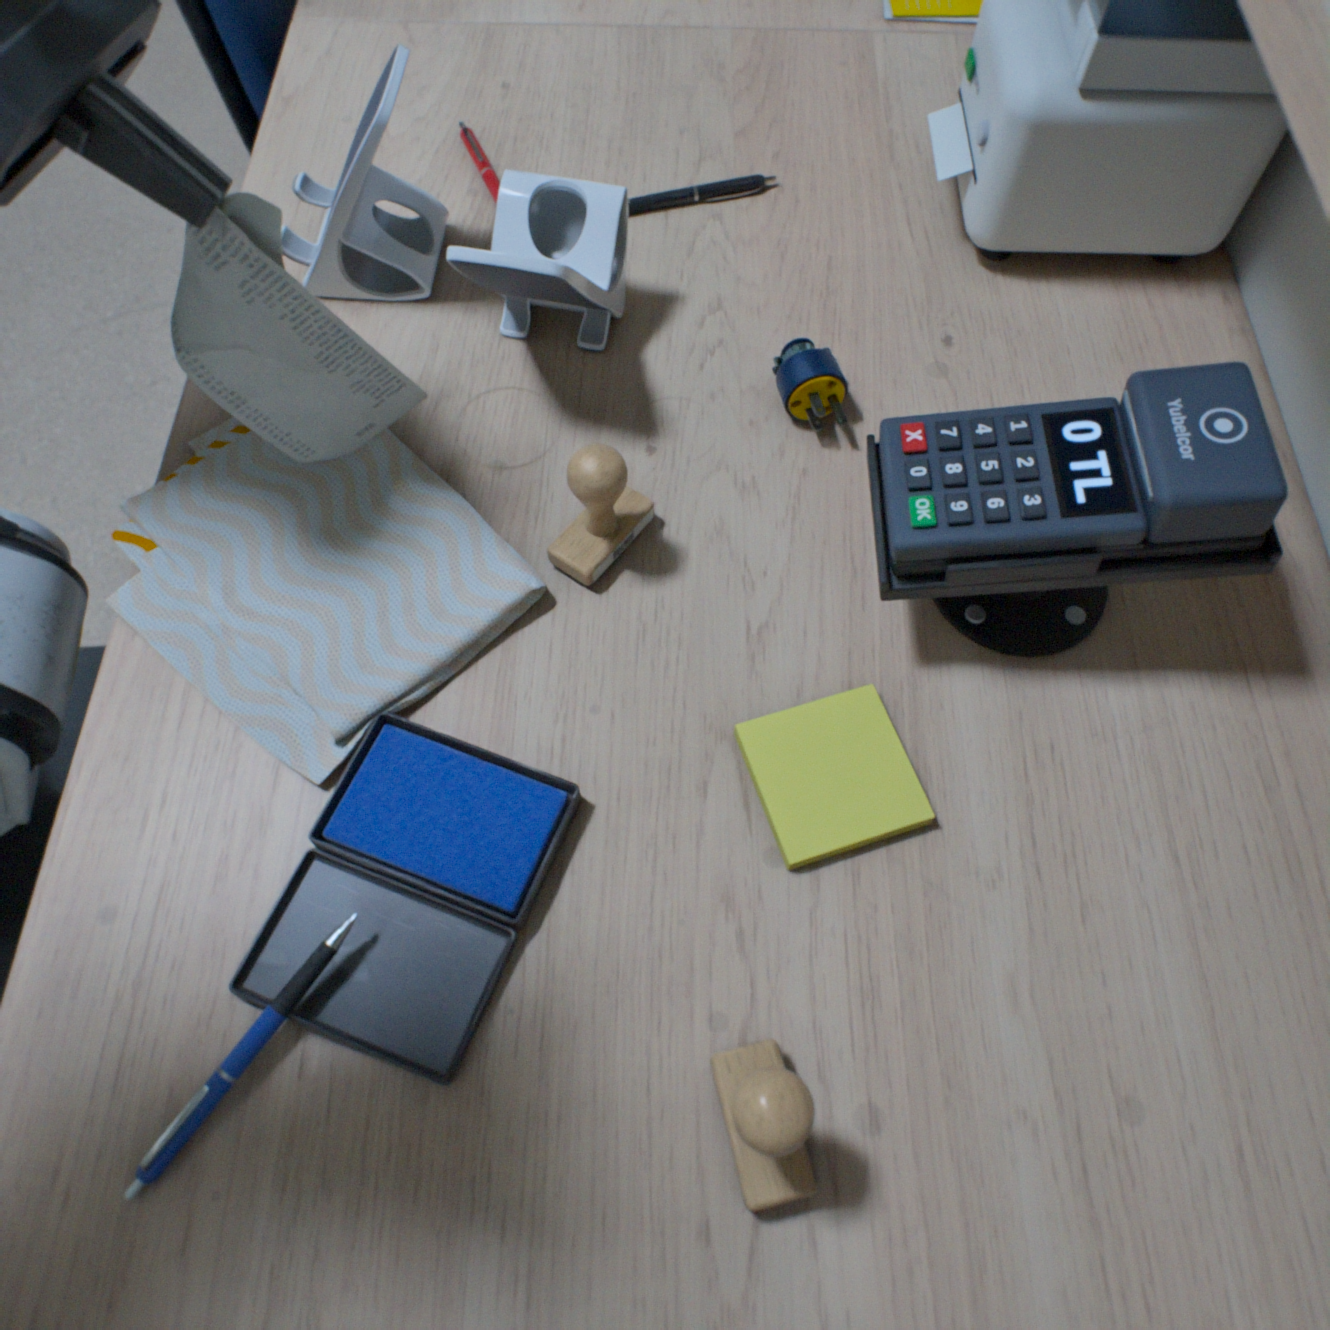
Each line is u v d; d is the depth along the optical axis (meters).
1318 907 0.516
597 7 0.845
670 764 0.544
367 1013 0.482
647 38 0.827
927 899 0.514
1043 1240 0.448
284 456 0.619
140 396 1.601
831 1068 0.478
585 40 0.824
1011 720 0.559
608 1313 0.433
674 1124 0.466
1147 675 0.573
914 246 0.724
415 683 0.549
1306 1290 0.441
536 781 0.524
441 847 0.507
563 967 0.496
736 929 0.506
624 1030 0.483
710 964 0.498
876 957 0.501
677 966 0.497
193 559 0.584
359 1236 0.444
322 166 0.751
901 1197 0.454
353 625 0.569
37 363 1.628
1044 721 0.559
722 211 0.737
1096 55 0.583
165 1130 0.461
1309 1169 0.462
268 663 0.559
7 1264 0.436
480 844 0.508
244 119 0.923
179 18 2.039
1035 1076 0.478
